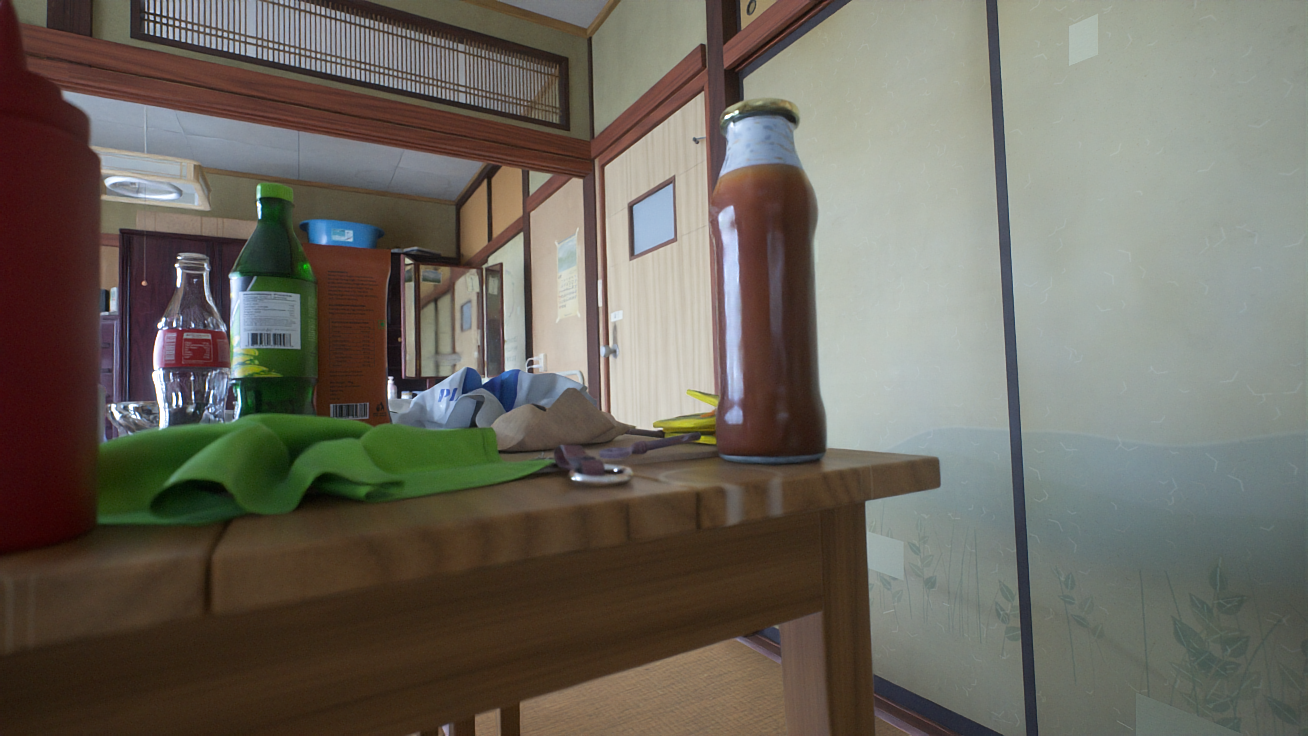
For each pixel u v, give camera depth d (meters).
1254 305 0.860
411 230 4.919
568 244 3.005
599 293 2.673
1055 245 1.086
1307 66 0.814
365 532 0.227
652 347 2.307
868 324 1.485
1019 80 1.139
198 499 0.277
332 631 0.247
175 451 0.291
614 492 0.301
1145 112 0.970
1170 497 0.944
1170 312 0.943
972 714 1.259
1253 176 0.860
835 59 1.573
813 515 0.389
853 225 1.524
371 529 0.231
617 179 2.554
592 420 0.502
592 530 0.272
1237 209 0.875
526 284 3.526
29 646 0.178
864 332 1.496
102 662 0.210
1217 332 0.895
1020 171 1.138
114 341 3.602
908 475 0.388
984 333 1.234
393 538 0.229
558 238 3.123
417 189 4.791
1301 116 0.819
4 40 0.228
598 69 2.701
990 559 1.225
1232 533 0.881
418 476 0.347
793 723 0.417
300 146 3.921
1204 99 0.907
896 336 1.416
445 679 0.268
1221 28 0.890
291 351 0.490
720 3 1.902
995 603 1.217
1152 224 0.962
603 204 2.655
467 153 2.489
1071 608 1.065
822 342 1.615
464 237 4.926
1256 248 0.858
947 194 1.303
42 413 0.216
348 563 0.221
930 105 1.337
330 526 0.239
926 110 1.346
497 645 0.281
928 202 1.343
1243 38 0.869
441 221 5.046
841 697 0.395
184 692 0.221
